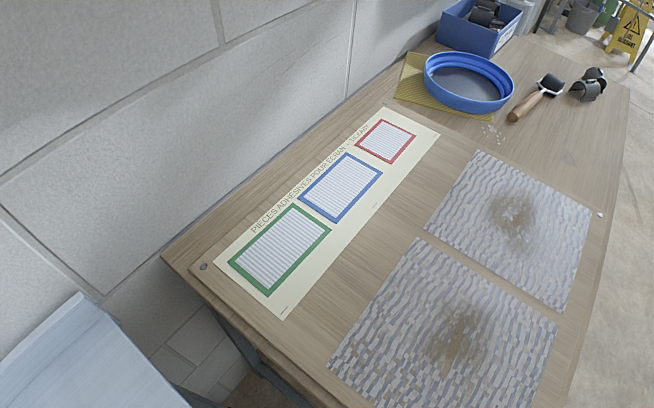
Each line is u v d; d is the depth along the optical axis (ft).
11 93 0.676
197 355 2.288
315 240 1.401
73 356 1.107
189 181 1.350
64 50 0.731
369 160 1.701
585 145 1.941
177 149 1.211
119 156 1.024
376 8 1.809
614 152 1.924
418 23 2.388
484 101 1.941
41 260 0.959
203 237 1.437
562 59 2.596
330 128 1.898
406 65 2.337
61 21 0.689
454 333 1.189
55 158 0.851
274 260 1.337
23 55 0.657
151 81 0.981
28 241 0.893
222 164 1.464
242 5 1.099
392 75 2.253
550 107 2.153
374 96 2.099
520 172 1.699
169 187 1.276
